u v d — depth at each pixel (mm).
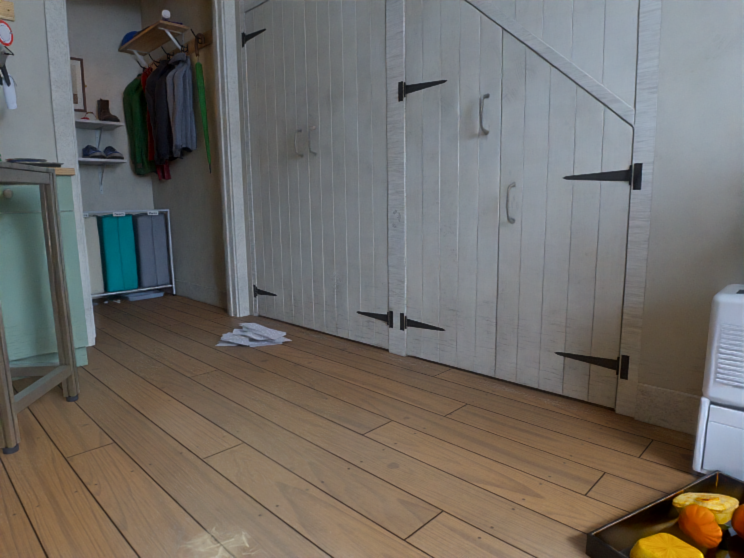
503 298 1812
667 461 1262
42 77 2164
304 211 2578
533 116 1644
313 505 1111
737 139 1252
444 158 1919
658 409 1459
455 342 1992
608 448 1341
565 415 1559
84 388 1846
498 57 1705
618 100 1446
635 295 1482
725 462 1119
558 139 1594
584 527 1013
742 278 1283
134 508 1100
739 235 1276
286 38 2510
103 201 3674
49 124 2205
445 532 1011
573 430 1455
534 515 1059
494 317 1849
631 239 1471
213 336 2578
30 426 1518
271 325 2800
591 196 1543
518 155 1700
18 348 1880
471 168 1839
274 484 1198
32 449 1370
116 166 3714
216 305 3356
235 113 2857
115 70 3633
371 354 2235
